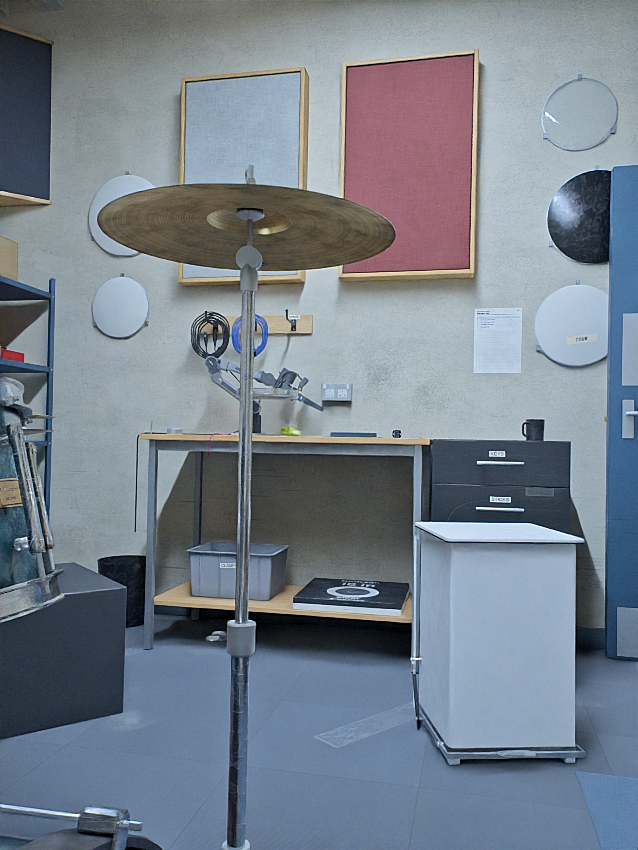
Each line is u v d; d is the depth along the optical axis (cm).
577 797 182.7
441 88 328.4
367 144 335.2
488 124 332.6
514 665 200.7
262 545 332.3
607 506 302.6
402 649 308.0
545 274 325.7
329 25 349.9
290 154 343.1
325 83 349.7
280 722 225.8
